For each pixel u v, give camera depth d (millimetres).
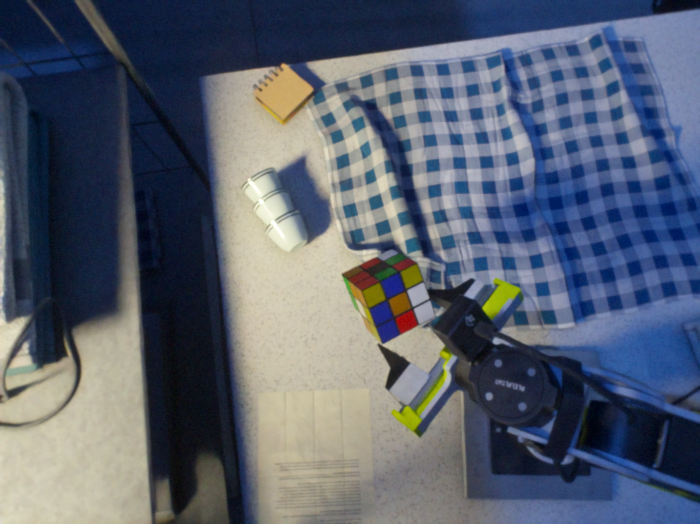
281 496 768
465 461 771
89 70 799
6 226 622
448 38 1996
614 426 431
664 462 430
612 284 851
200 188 1837
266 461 780
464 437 779
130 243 734
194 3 2018
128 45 1970
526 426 430
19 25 1985
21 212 659
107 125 777
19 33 1976
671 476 428
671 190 875
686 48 961
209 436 1052
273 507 765
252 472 776
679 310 843
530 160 887
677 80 944
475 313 458
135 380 689
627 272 856
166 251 1143
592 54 948
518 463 757
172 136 1036
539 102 929
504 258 859
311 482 773
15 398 682
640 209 880
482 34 2003
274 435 789
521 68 942
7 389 684
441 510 767
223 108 919
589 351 812
